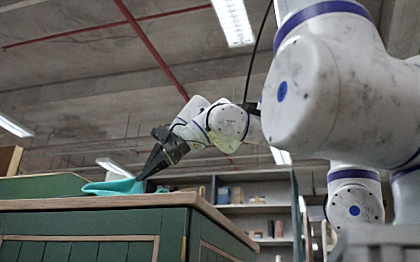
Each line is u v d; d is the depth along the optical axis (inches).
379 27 148.16
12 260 35.10
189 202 31.76
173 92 178.32
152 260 30.65
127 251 31.94
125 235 32.51
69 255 33.53
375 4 137.08
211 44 162.86
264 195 163.87
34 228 35.81
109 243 32.78
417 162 18.09
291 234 152.72
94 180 319.06
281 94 18.41
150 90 177.74
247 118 40.43
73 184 53.40
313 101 15.61
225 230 42.22
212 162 288.24
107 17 150.82
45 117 238.51
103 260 32.19
